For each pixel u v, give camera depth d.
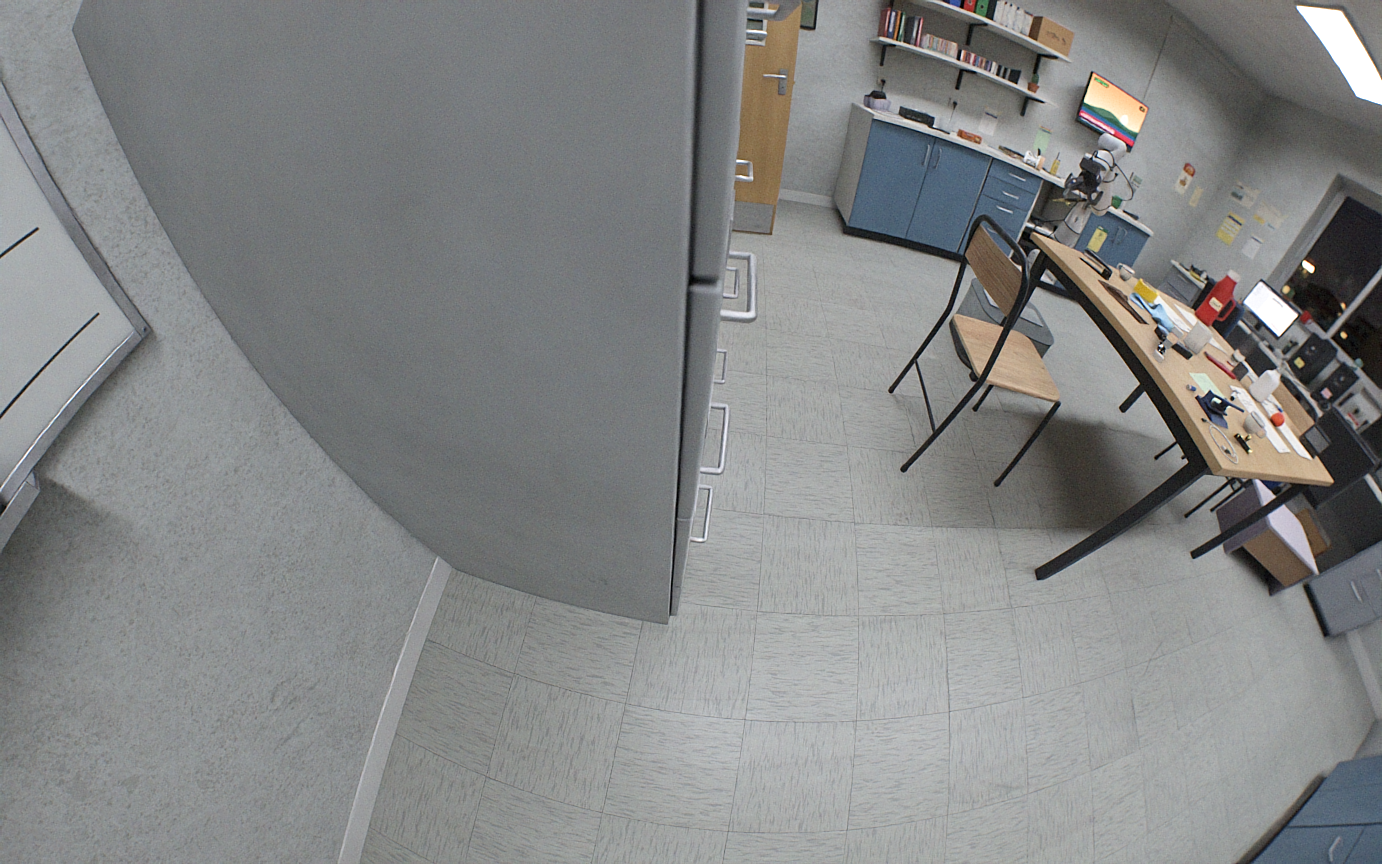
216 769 0.199
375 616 0.673
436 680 0.776
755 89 1.740
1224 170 1.089
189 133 0.132
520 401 0.309
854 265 2.214
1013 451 1.281
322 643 0.505
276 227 0.203
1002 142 2.038
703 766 0.680
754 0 0.192
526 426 0.334
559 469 0.380
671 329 0.231
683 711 0.779
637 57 0.125
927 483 1.208
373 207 0.190
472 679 0.795
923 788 0.567
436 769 0.610
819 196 2.836
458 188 0.179
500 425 0.341
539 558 0.651
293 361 0.343
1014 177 1.790
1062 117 1.679
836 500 1.183
